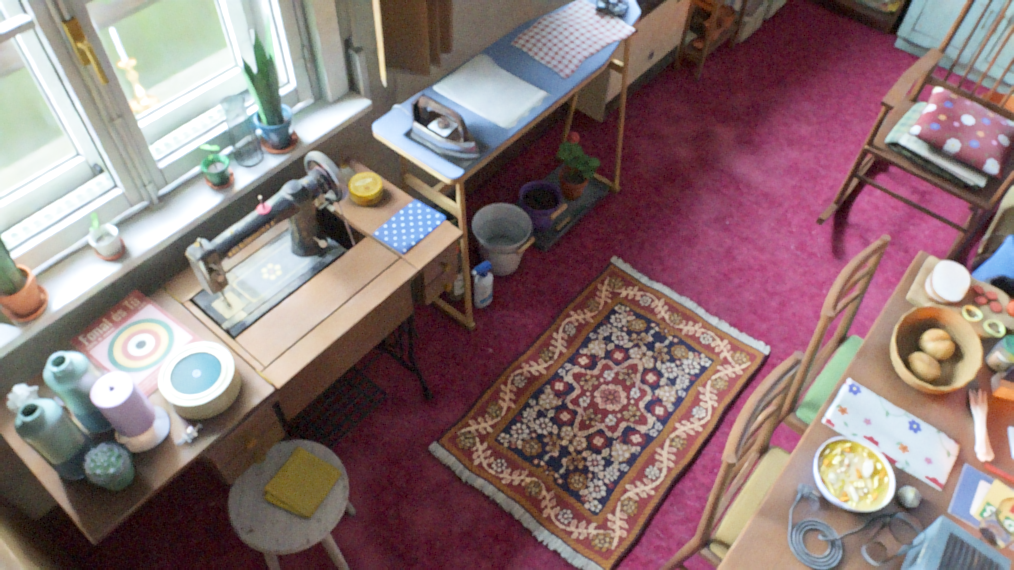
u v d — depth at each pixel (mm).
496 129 2267
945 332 1960
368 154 2581
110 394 1557
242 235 1807
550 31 2591
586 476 2496
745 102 3759
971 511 1679
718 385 2732
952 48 3881
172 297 1950
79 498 1610
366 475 2474
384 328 2142
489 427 2594
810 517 1662
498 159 3331
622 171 3413
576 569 2314
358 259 2050
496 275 3013
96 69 1597
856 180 3396
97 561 2265
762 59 3990
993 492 1708
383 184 2229
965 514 1674
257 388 1794
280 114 2057
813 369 2293
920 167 2911
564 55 2509
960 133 2836
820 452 1720
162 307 1926
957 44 3858
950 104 2925
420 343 2800
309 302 1955
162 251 2075
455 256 2199
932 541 1490
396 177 2790
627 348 2817
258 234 1836
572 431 2597
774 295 3008
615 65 2870
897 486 1715
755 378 2765
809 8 4320
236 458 1843
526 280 3004
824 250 3169
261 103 1996
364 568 2290
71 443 1549
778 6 4260
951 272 2062
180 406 1683
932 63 2955
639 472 2514
